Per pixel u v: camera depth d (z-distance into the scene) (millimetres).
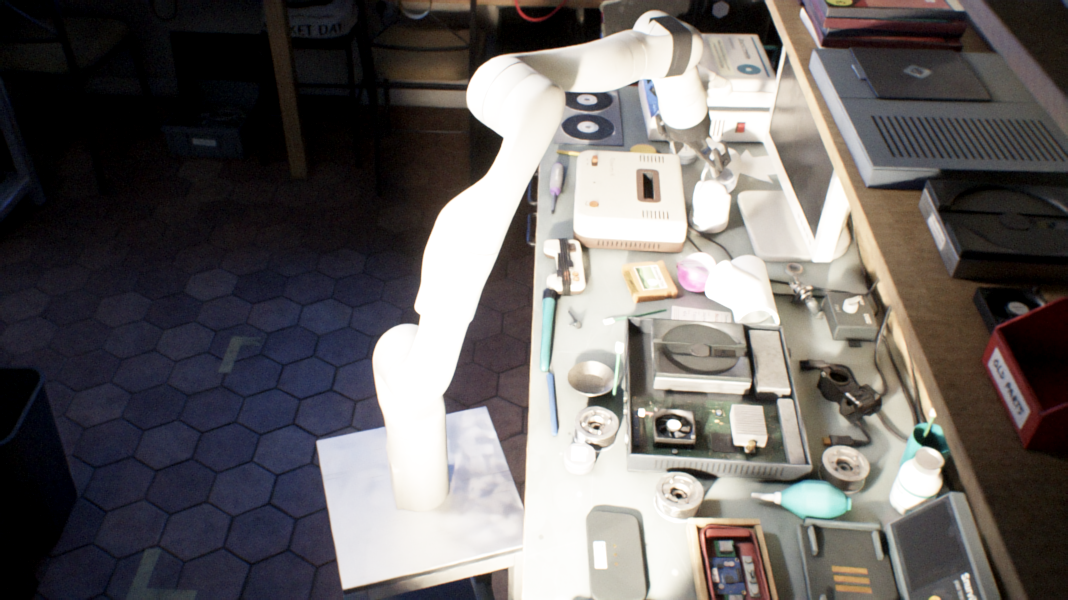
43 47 3276
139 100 3993
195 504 2394
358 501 1535
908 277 931
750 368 1515
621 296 1660
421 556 1458
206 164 3621
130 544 2297
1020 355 834
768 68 2022
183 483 2444
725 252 1768
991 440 767
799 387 1497
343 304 3012
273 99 3564
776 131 1858
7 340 2838
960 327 875
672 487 1309
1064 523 705
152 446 2536
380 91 3979
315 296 3035
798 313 1637
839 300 1614
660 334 1516
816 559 1228
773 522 1294
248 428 2597
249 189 3498
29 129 3786
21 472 2097
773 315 1579
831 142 1133
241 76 3923
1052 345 825
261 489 2435
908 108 1142
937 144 1077
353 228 3327
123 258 3160
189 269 3124
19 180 3240
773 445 1386
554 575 1220
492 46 3853
